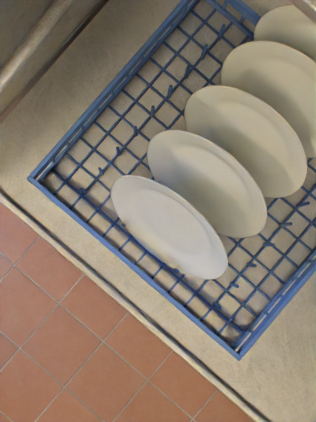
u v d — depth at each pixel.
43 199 1.181
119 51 1.197
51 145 1.186
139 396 2.054
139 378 2.057
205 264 1.079
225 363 1.171
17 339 2.057
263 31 1.090
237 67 1.085
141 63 1.176
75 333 2.061
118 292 1.175
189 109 1.092
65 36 1.172
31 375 2.052
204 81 1.197
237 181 1.013
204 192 1.102
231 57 1.068
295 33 1.056
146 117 1.191
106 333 2.063
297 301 1.179
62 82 1.192
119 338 2.062
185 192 1.141
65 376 2.054
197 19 1.202
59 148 1.089
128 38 1.198
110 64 1.195
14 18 0.931
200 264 1.092
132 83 1.194
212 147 0.970
